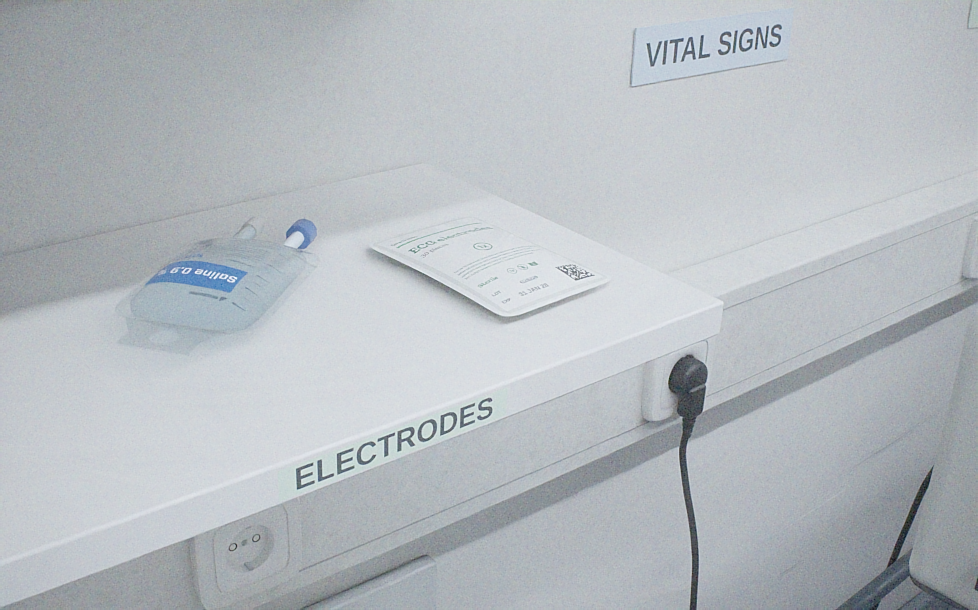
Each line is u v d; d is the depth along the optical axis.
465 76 0.871
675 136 1.048
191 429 0.517
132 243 0.712
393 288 0.663
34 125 0.676
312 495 0.839
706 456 1.275
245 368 0.571
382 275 0.679
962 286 1.404
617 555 1.233
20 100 0.665
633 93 0.993
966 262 1.379
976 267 1.386
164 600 0.786
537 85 0.920
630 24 0.961
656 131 1.030
